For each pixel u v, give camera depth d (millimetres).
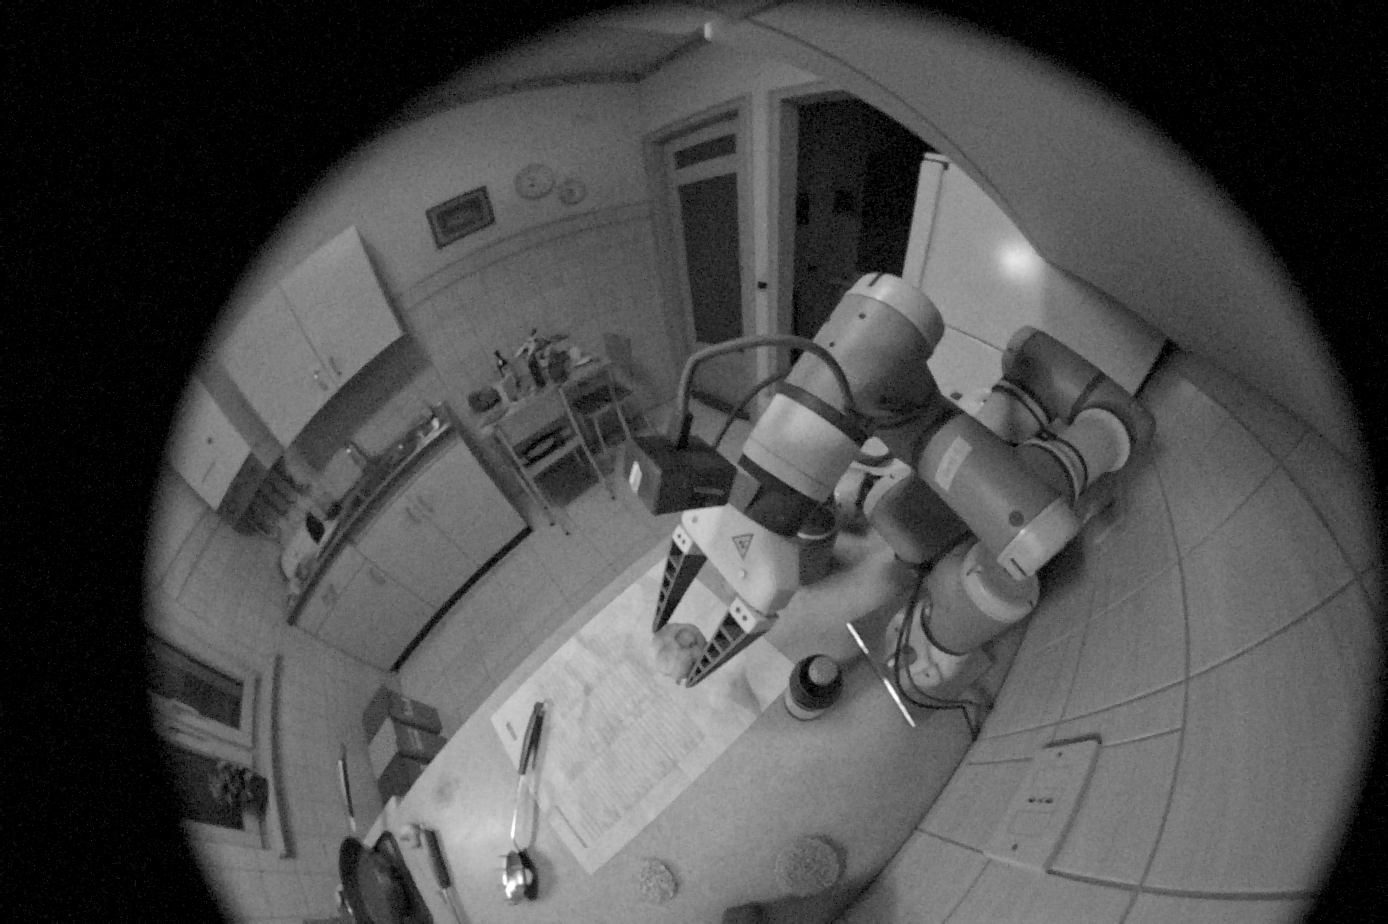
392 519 903
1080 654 275
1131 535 263
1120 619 226
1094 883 88
